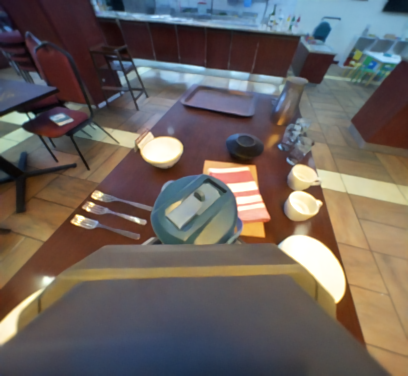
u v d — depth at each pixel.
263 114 0.884
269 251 0.070
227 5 4.686
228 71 3.576
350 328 0.310
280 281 0.051
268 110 0.920
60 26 1.778
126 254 0.064
